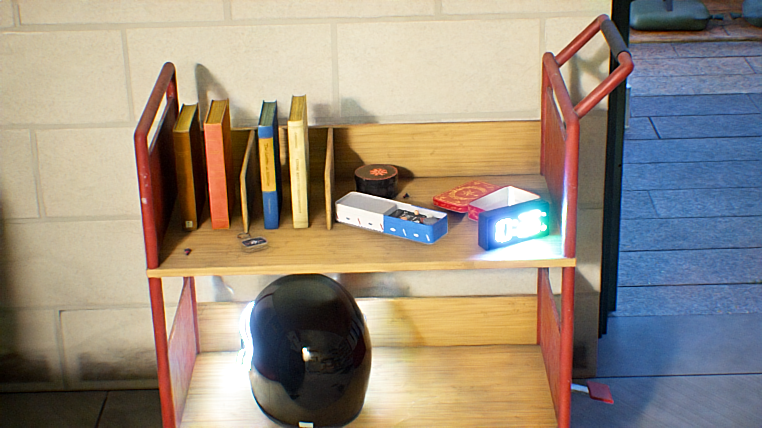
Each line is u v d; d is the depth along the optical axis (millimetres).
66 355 3351
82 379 3378
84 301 3293
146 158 2538
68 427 3244
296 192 2739
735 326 3596
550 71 2774
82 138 3128
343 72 3069
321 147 2963
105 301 3294
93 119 3109
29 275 3265
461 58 3058
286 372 2764
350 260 2636
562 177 2668
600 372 3406
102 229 3219
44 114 3104
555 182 2782
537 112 3111
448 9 3012
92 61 3056
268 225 2767
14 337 3331
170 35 3033
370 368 2847
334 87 3084
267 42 3041
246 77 3073
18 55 3049
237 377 3058
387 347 3161
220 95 3089
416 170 2985
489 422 2870
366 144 2961
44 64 3058
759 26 5900
